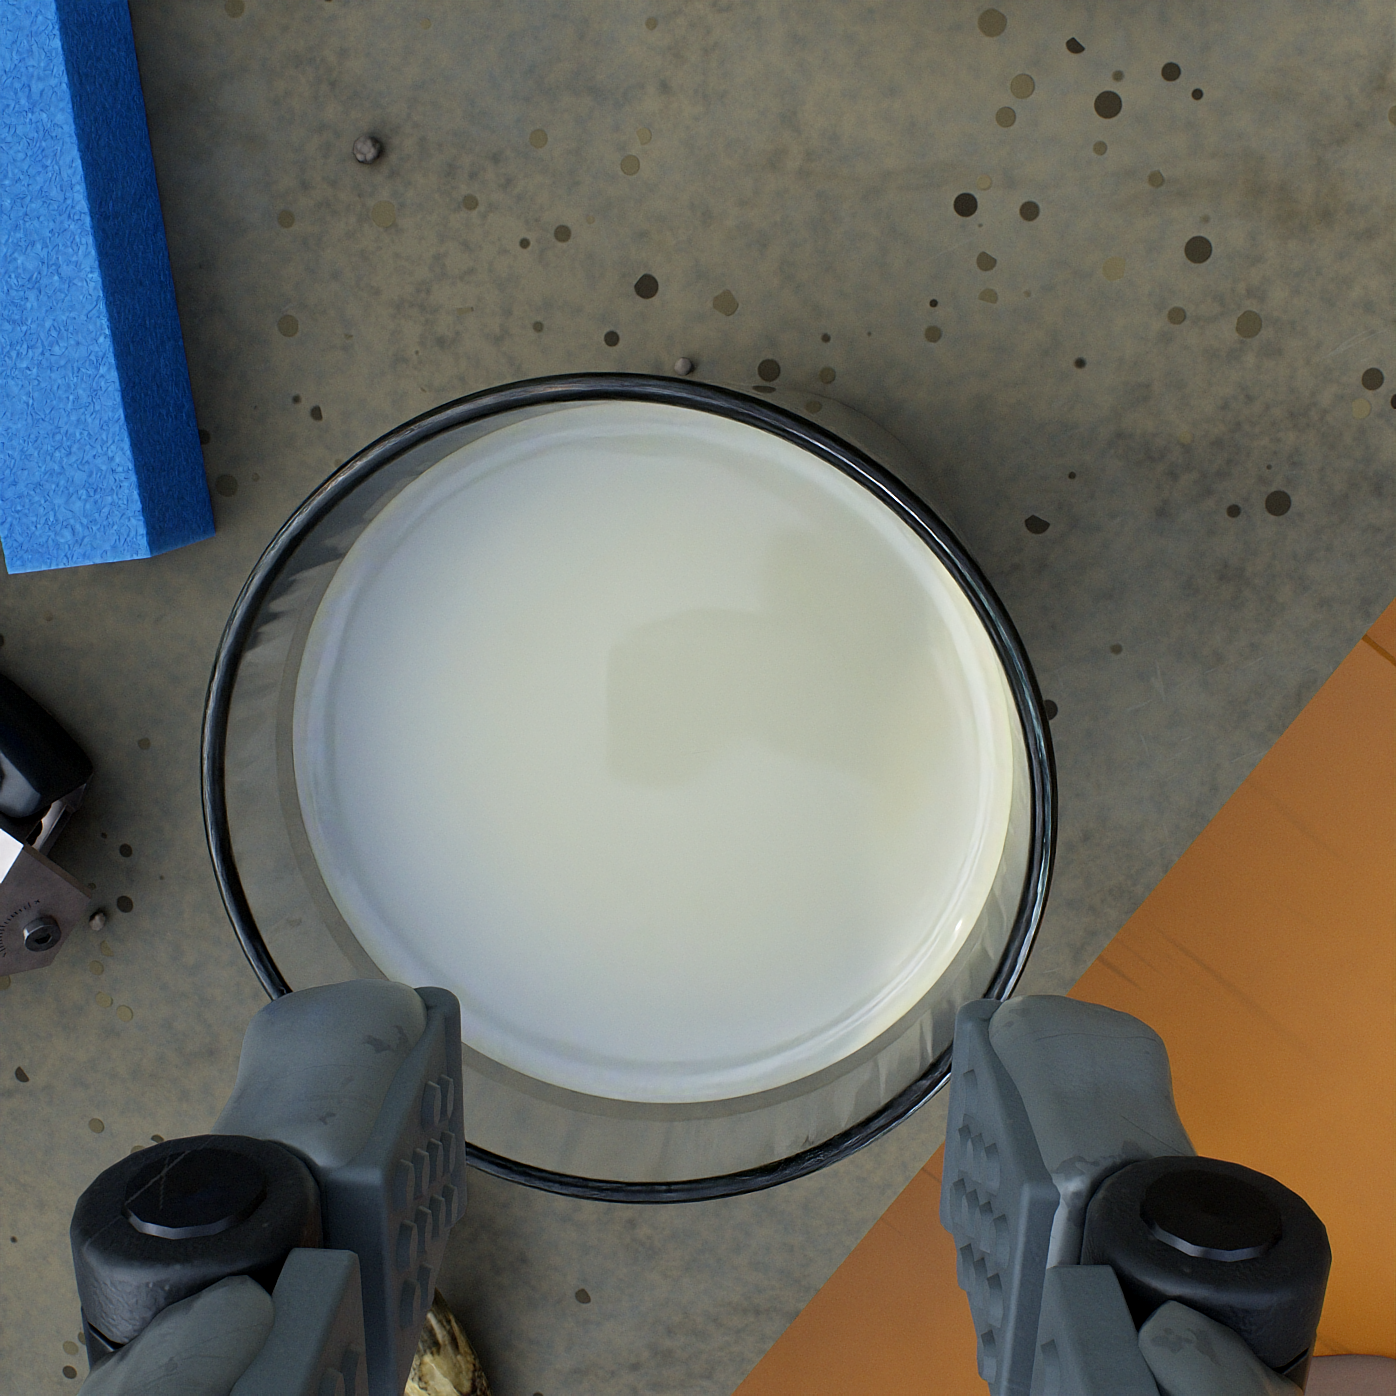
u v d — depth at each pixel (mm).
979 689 157
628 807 165
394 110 262
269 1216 87
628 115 258
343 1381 81
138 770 295
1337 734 412
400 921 171
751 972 168
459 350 270
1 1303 326
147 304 263
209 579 284
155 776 294
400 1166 96
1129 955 432
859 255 258
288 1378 77
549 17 256
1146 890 279
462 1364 302
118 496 256
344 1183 93
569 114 259
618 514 158
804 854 164
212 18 262
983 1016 111
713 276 262
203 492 278
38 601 289
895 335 261
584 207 262
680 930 168
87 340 251
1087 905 281
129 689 291
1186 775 273
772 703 161
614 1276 307
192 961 302
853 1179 298
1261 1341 84
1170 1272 85
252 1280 83
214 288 272
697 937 167
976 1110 108
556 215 263
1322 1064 432
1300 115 245
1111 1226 88
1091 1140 96
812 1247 302
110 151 254
